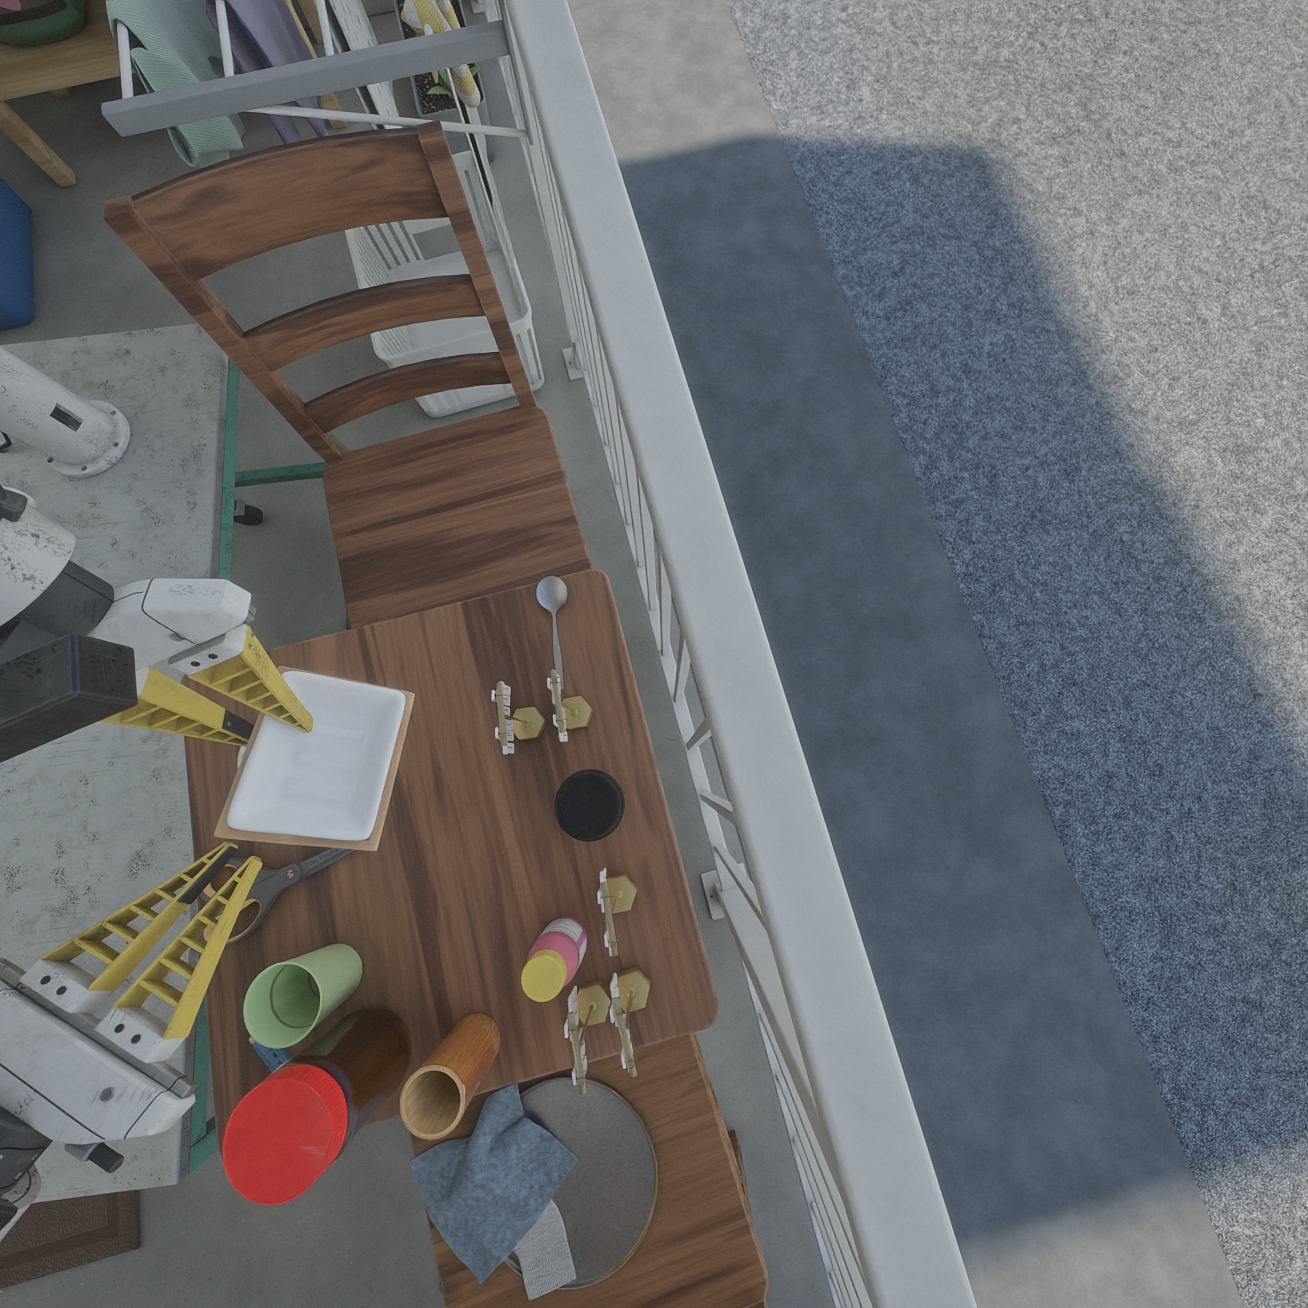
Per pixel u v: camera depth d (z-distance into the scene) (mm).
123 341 879
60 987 318
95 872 712
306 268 1626
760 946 776
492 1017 578
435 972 588
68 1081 298
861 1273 532
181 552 803
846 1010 351
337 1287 1111
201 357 871
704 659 399
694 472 430
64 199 1691
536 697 647
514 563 958
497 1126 766
